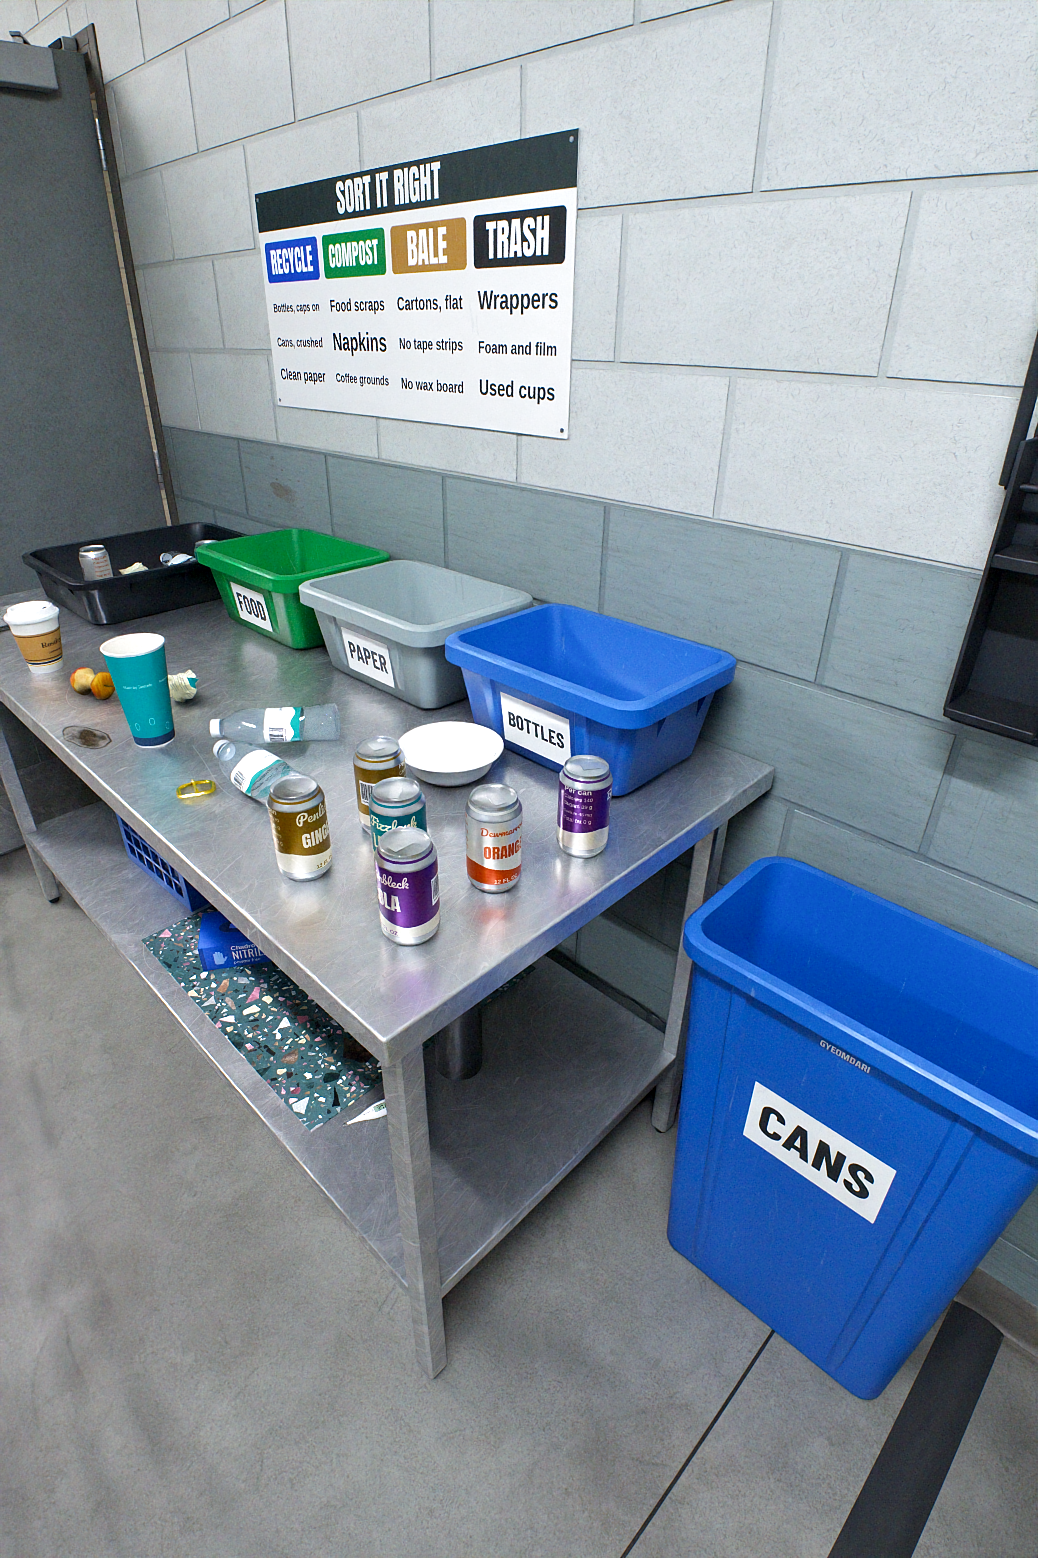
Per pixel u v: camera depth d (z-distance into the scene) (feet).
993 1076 3.513
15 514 7.067
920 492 3.123
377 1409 3.949
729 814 3.771
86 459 7.328
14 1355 4.109
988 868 3.464
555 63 3.517
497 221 4.038
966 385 2.883
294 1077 4.777
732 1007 3.461
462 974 2.698
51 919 7.260
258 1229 4.771
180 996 5.355
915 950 3.597
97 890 6.346
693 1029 3.745
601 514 4.272
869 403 3.136
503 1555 3.441
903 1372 4.090
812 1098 3.349
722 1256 4.324
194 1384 4.026
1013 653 3.073
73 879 6.467
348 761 3.998
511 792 2.993
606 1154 5.249
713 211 3.284
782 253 3.156
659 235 3.486
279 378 5.878
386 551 5.730
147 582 5.816
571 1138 4.444
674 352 3.643
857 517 3.333
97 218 6.670
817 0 2.737
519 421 4.419
